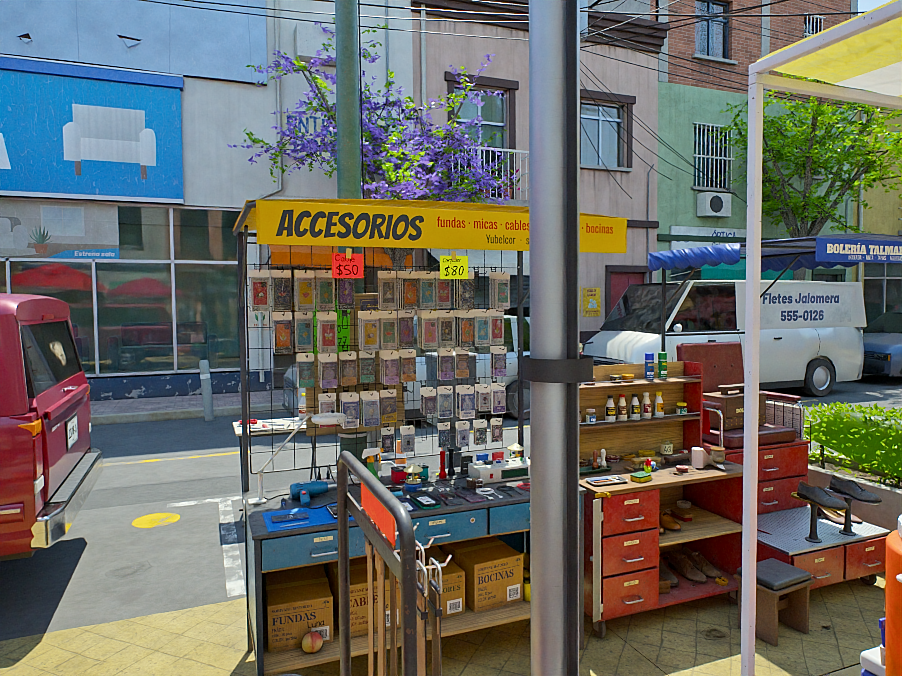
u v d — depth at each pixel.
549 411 0.550
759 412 4.110
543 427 0.552
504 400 3.423
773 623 3.046
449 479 3.166
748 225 1.582
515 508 2.854
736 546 3.509
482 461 3.305
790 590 3.057
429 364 3.926
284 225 2.124
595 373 3.620
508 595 3.038
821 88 1.632
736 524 3.472
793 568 3.197
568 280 0.535
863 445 4.083
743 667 1.634
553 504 0.552
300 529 2.501
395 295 3.150
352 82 3.244
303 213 2.146
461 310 3.292
